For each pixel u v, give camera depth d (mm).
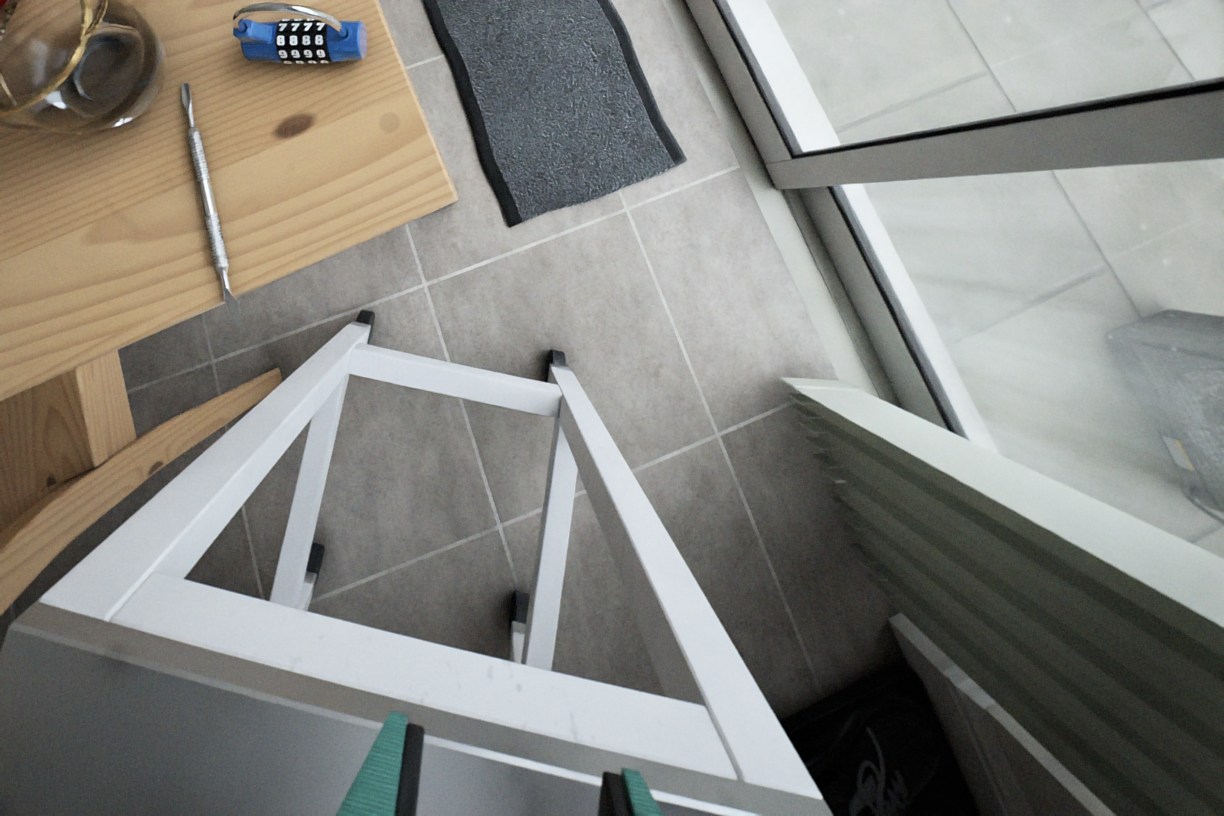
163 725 213
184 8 287
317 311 930
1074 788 559
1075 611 466
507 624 803
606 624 802
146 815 205
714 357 903
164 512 314
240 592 817
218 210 258
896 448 656
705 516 839
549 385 731
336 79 276
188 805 205
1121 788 452
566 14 1071
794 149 893
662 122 1010
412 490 854
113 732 212
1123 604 414
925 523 609
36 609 232
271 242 254
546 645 630
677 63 1047
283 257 252
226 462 382
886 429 662
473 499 850
